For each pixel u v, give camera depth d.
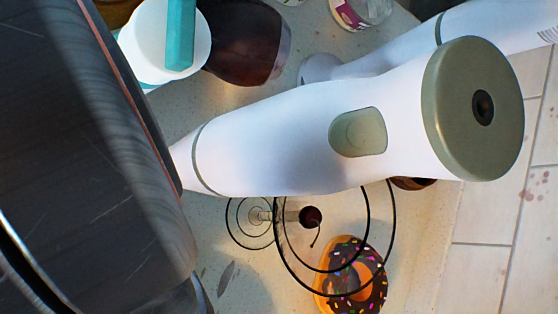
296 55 0.623
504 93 0.194
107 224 0.068
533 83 0.694
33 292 0.068
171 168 0.086
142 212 0.069
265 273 0.571
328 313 0.583
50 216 0.064
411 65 0.191
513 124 0.196
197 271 0.528
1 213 0.062
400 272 0.684
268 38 0.499
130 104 0.070
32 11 0.063
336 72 0.596
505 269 0.600
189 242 0.082
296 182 0.249
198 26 0.357
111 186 0.066
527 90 0.697
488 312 0.592
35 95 0.062
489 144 0.186
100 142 0.064
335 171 0.229
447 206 0.702
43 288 0.071
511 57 0.747
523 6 0.395
